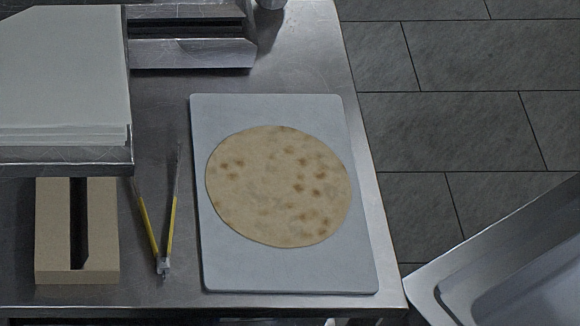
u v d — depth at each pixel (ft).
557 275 5.756
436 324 4.715
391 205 8.240
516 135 8.634
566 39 9.298
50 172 3.557
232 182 4.941
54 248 4.617
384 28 9.475
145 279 4.676
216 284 4.602
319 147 5.053
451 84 9.016
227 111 5.233
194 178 5.023
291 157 5.022
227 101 5.275
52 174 3.570
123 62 3.641
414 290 4.830
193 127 5.176
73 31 3.743
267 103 5.256
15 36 3.739
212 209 4.858
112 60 3.645
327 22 5.654
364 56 9.266
